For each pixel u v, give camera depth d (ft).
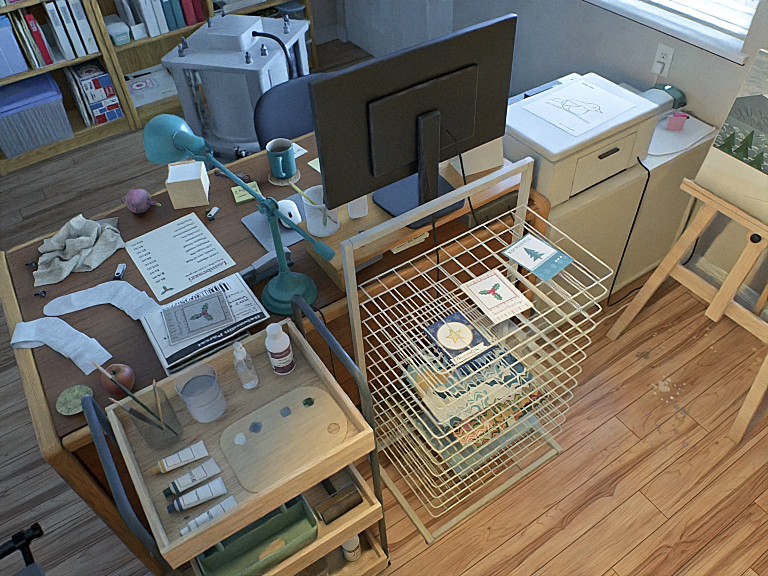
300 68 8.142
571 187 5.868
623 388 6.953
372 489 6.249
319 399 4.079
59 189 10.310
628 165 6.225
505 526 5.907
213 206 5.761
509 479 6.162
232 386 4.203
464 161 5.311
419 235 5.270
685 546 5.668
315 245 4.111
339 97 4.021
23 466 6.604
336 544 4.456
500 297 4.301
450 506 6.080
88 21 10.160
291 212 5.447
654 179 6.538
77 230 5.430
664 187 6.793
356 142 4.337
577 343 7.445
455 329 4.379
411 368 5.156
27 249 5.460
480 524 5.935
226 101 7.620
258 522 4.604
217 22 7.532
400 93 4.241
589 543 5.745
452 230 5.348
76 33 10.042
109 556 5.869
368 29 12.846
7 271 5.267
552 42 8.589
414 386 5.026
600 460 6.343
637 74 7.607
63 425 4.119
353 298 4.546
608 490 6.106
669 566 5.549
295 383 4.196
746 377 6.964
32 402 4.261
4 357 7.725
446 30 10.602
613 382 7.018
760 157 5.318
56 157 11.039
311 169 6.108
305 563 4.353
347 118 4.163
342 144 4.277
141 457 3.845
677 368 7.106
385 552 5.370
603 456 6.373
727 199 5.674
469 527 5.920
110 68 10.629
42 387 4.365
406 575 5.629
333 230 4.899
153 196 5.926
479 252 5.707
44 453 3.985
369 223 4.989
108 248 5.335
